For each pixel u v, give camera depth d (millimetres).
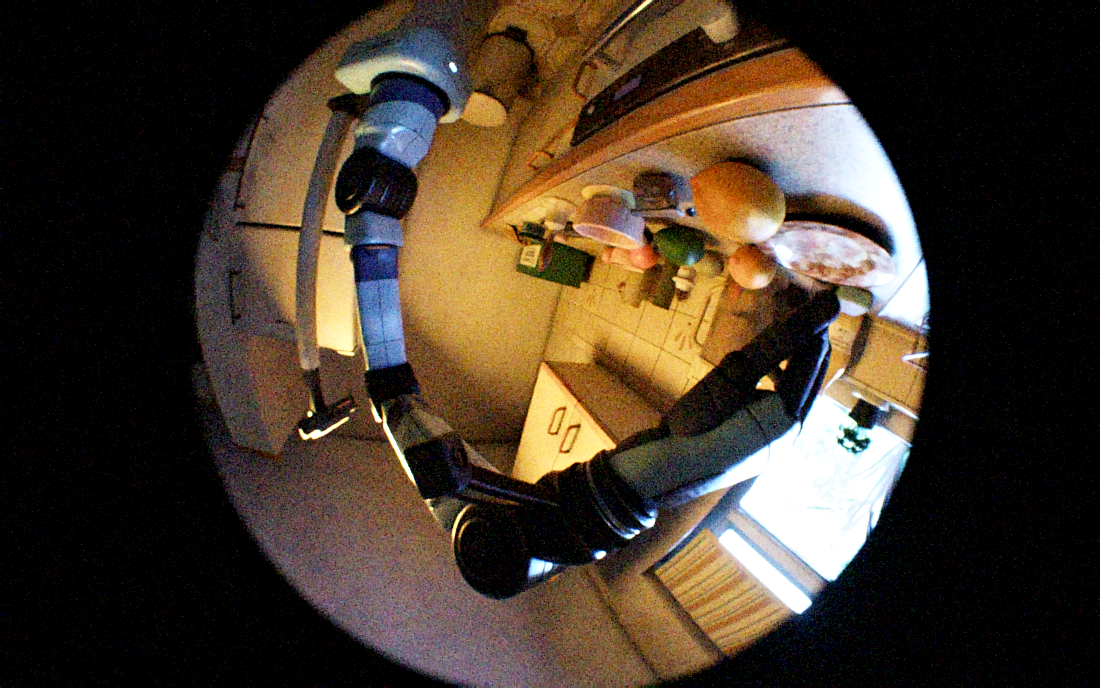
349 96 211
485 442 1737
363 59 142
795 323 71
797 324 71
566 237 829
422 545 788
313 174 258
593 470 119
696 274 710
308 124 303
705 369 634
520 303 1486
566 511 105
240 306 354
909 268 73
